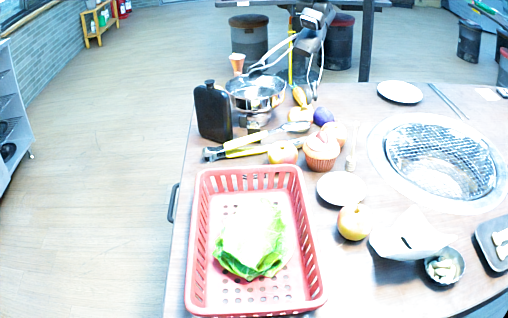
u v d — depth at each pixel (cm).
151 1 572.6
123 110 257.3
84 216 167.7
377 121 87.4
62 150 218.4
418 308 44.8
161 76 304.7
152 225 162.1
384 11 490.2
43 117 261.1
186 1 582.7
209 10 506.1
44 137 234.5
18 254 144.6
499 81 258.8
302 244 55.4
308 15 79.4
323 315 46.4
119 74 318.3
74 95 289.7
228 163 76.4
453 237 48.6
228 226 55.0
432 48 352.7
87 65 351.4
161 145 215.9
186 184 71.4
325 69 299.0
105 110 259.9
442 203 61.8
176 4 568.1
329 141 69.5
